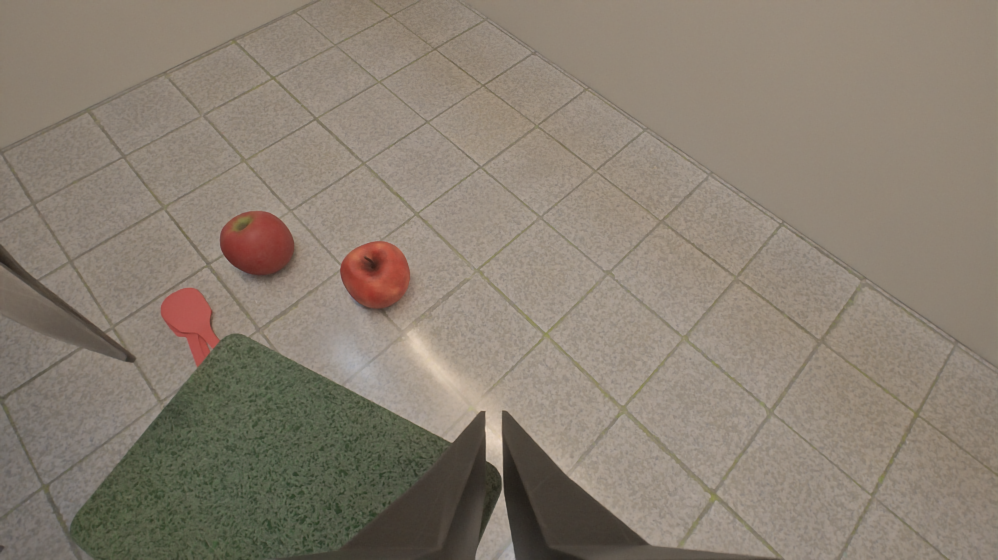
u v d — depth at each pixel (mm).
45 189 505
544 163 548
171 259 471
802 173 467
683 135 547
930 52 333
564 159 552
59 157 526
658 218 517
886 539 376
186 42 591
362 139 555
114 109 563
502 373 429
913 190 400
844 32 363
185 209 500
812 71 398
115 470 121
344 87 595
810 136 436
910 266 446
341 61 618
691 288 477
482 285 470
